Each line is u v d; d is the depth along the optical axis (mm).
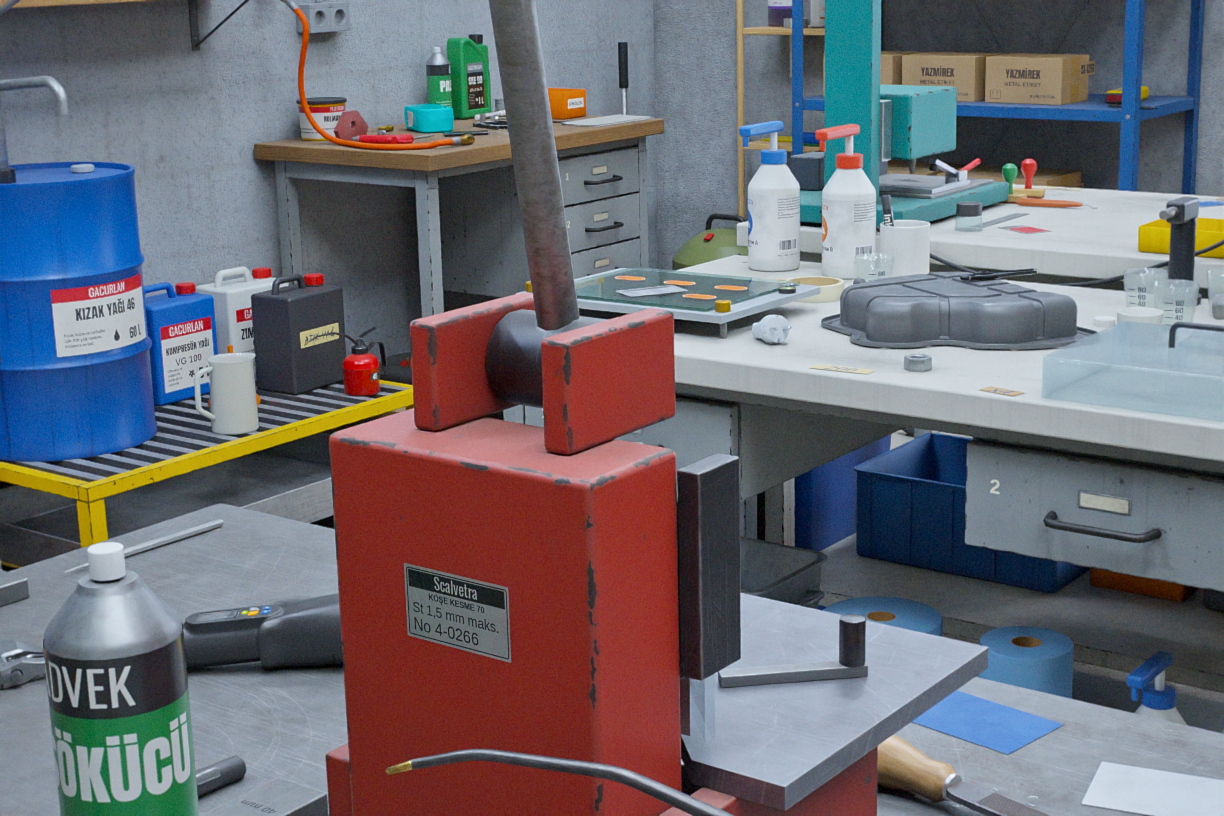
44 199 3818
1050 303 2480
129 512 4369
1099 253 2857
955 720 1182
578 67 5787
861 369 2356
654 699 815
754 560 2926
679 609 825
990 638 2551
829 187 2961
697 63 5997
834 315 2660
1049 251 2903
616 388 815
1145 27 5104
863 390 2315
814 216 3166
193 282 4675
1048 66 4901
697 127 6049
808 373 2358
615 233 5088
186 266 4650
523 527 784
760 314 2718
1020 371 2329
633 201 5135
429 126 4892
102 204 3893
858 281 2638
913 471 3669
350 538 850
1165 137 5134
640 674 804
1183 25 5040
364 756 876
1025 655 2489
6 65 4168
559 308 837
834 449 2717
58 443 3938
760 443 2551
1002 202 3398
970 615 3205
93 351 3928
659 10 6042
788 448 2613
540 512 777
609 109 5939
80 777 909
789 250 3050
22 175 4046
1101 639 3082
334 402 4383
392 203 5207
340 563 857
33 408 3915
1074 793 1081
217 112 4666
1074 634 3107
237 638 1282
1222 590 2127
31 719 1222
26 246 3833
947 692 946
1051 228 3103
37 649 1305
